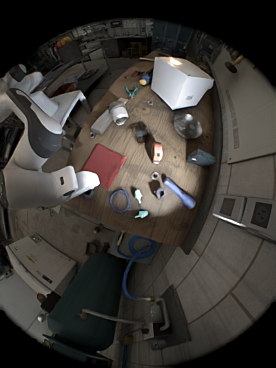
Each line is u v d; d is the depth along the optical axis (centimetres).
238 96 14.0
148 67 37.2
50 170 132.2
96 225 134.6
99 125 37.5
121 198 43.0
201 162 36.8
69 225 136.0
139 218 43.3
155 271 58.5
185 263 36.0
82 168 42.7
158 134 41.1
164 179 42.2
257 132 11.5
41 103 28.3
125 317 48.9
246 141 17.8
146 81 36.4
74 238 137.0
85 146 42.1
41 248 112.7
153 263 68.4
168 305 25.5
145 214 40.7
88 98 123.5
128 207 43.1
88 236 135.9
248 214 13.2
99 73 96.6
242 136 19.4
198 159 35.2
